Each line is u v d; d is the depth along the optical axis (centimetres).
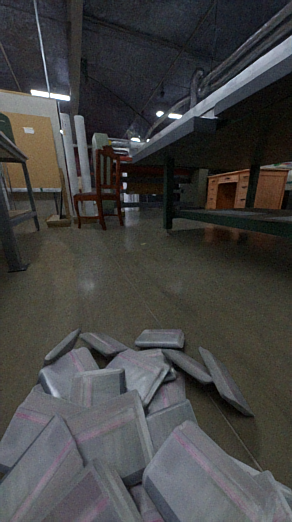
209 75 551.9
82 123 272.8
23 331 61.8
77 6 346.4
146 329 62.3
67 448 25.6
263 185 280.1
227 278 100.4
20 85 654.1
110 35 477.8
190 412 31.8
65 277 103.1
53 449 26.3
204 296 82.5
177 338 51.5
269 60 71.3
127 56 545.0
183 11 425.1
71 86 613.3
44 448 26.9
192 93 585.7
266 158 190.0
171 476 23.8
